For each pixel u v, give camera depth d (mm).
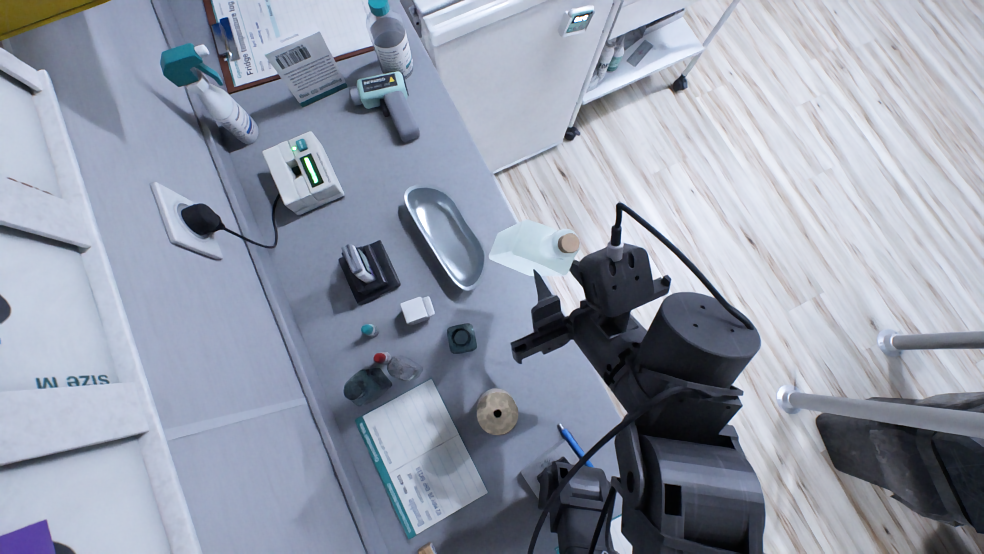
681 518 216
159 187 458
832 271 1603
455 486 594
